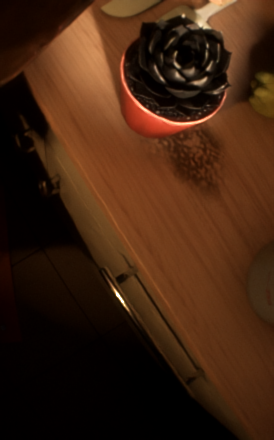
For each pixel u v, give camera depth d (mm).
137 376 1086
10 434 962
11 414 975
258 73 345
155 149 338
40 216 1084
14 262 1048
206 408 625
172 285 325
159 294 325
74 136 322
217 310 332
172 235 331
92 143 325
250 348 335
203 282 332
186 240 333
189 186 341
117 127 332
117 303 941
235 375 328
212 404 521
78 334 1063
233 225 346
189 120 269
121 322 1098
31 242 1067
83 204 494
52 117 319
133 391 1076
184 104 246
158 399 1090
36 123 481
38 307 1047
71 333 1059
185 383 403
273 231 356
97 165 323
